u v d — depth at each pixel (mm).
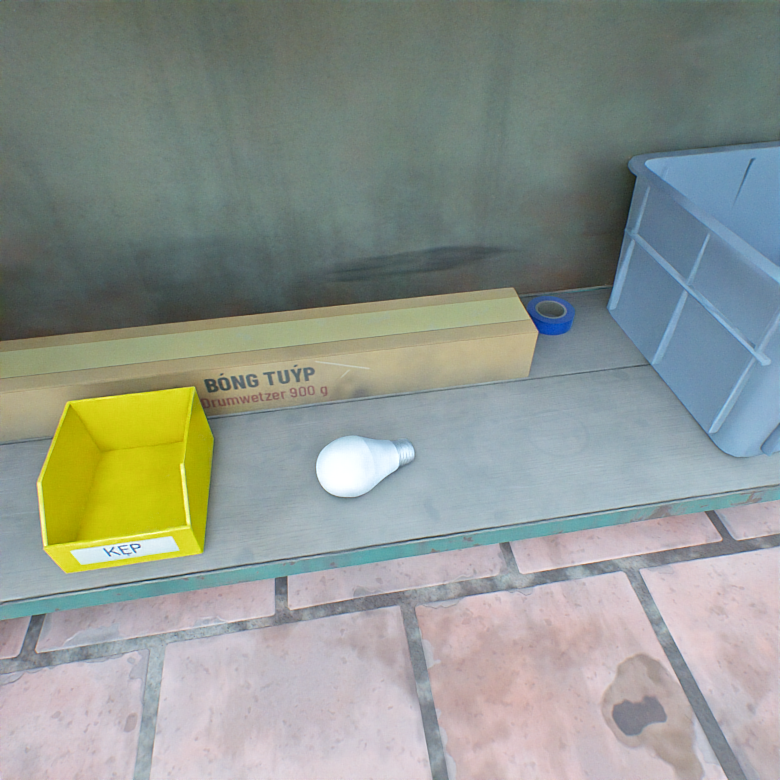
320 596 632
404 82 610
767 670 568
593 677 566
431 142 661
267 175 657
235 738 531
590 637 595
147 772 514
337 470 497
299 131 628
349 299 800
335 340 600
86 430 551
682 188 649
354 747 525
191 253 711
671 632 598
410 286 802
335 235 726
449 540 507
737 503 547
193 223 684
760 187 669
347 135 639
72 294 725
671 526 690
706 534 682
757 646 585
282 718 543
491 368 635
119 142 606
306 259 744
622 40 615
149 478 552
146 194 650
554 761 514
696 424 599
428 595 633
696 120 694
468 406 623
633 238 635
